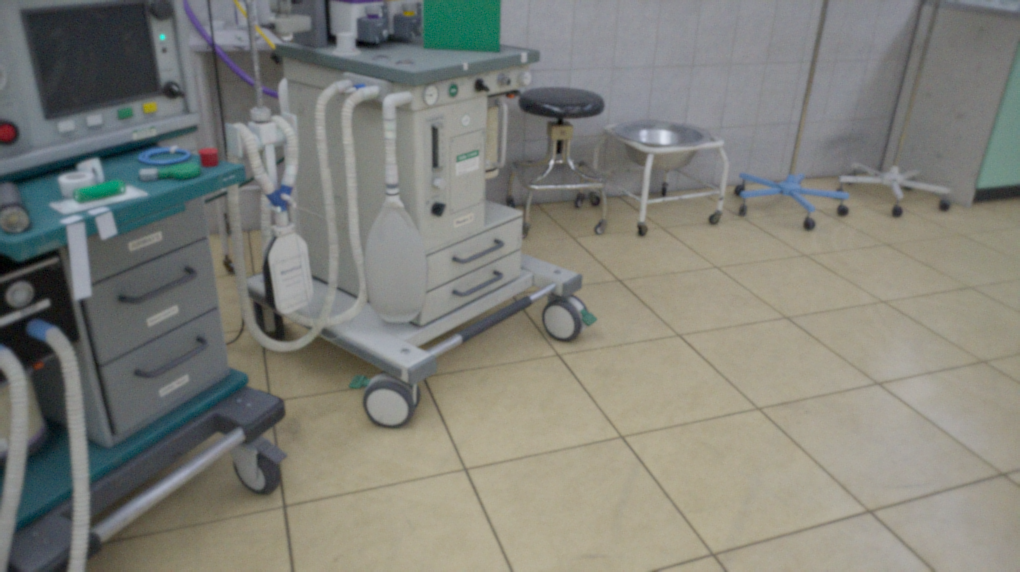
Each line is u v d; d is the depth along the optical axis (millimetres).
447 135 1866
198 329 1578
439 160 1870
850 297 2744
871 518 1726
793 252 3099
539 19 3151
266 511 1681
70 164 1256
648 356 2329
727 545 1636
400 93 1727
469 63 1824
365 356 1930
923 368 2319
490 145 2090
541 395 2122
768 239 3216
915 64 3847
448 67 1773
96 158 1250
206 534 1613
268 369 2192
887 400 2157
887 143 4088
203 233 1531
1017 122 3511
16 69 1144
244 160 2987
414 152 1807
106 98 1282
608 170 3568
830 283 2844
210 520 1651
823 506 1756
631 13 3278
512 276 2266
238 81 2859
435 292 2008
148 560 1544
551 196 3523
